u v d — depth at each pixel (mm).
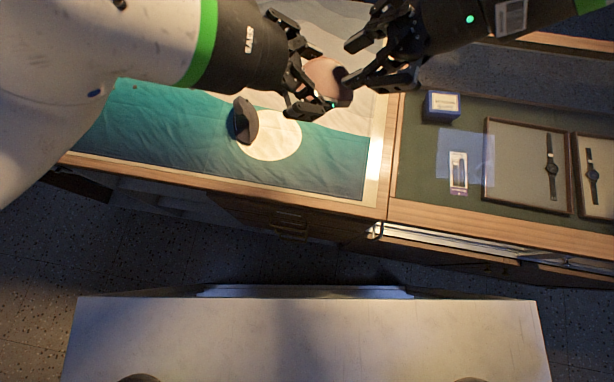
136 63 203
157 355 595
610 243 601
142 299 626
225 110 690
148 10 182
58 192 1598
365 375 584
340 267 1480
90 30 170
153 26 188
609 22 1910
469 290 1446
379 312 616
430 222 615
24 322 1413
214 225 1543
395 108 693
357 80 352
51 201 1584
